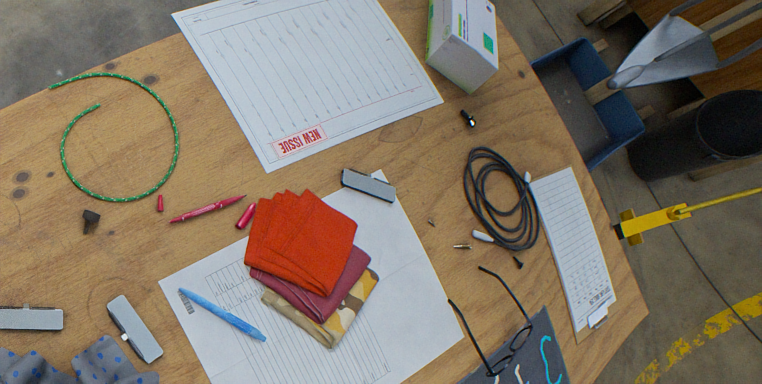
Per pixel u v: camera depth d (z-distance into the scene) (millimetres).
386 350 930
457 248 950
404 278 942
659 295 1782
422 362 928
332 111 970
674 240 1810
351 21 993
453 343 932
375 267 944
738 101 1650
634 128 1706
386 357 929
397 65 985
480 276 946
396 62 986
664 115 1876
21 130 960
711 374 1747
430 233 952
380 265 944
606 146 1809
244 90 972
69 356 925
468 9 871
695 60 1419
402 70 985
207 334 929
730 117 1683
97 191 951
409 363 928
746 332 1768
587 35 1915
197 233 946
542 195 963
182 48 979
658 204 1831
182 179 955
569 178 971
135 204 950
